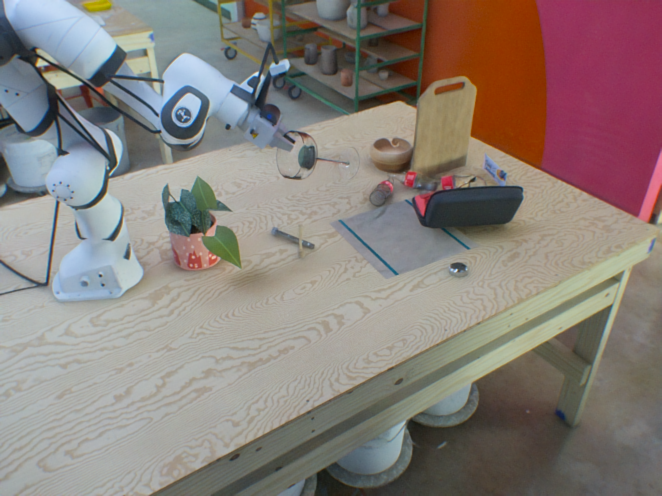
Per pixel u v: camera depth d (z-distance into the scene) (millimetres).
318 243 1816
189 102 1287
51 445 1244
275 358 1435
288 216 1937
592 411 2480
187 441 1250
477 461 2287
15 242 1815
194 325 1527
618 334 2839
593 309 1996
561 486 2208
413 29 4507
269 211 1961
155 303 1595
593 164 3617
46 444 1246
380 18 4428
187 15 7072
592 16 3335
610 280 2014
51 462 1212
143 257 1757
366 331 1510
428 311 1572
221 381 1379
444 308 1581
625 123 3372
